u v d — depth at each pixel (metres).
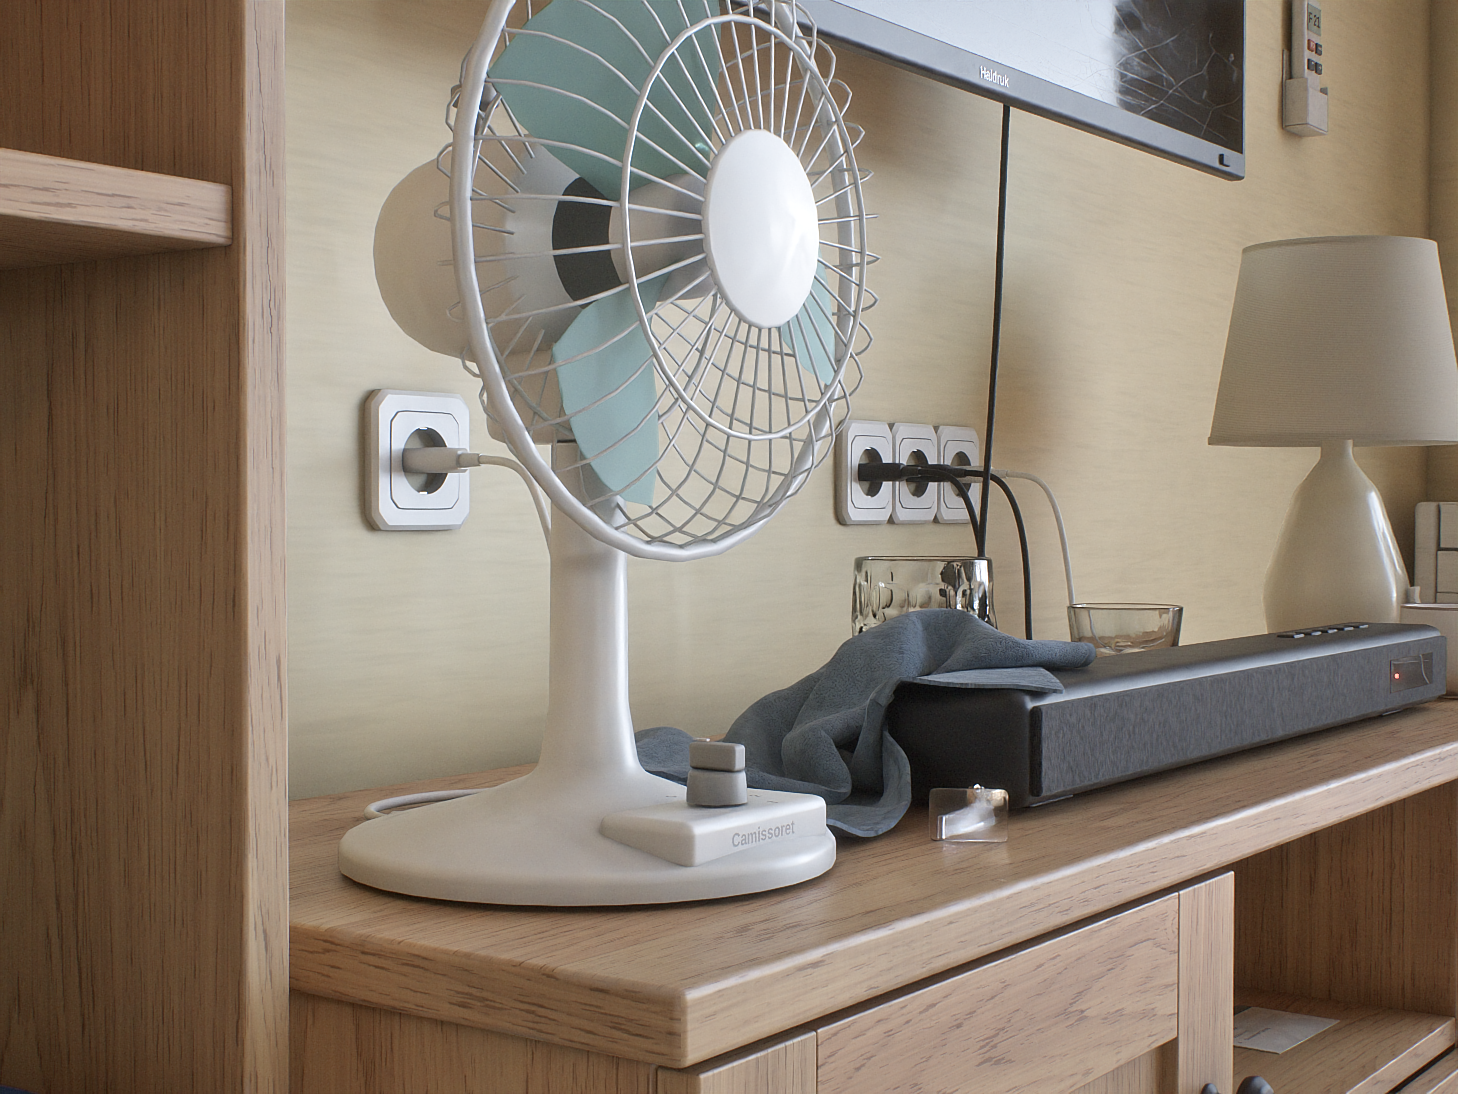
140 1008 0.707
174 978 0.697
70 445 0.725
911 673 1.079
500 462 1.137
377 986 0.724
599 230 0.925
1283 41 2.297
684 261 0.776
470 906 0.782
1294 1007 1.436
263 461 0.678
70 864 0.729
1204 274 2.121
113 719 0.713
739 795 0.825
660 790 0.855
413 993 0.714
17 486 0.743
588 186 0.915
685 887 0.777
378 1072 0.739
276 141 0.681
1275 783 1.130
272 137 0.680
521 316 0.738
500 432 0.874
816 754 1.032
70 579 0.726
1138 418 1.992
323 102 1.117
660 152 0.766
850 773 1.048
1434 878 1.416
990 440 1.423
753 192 0.805
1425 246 1.720
